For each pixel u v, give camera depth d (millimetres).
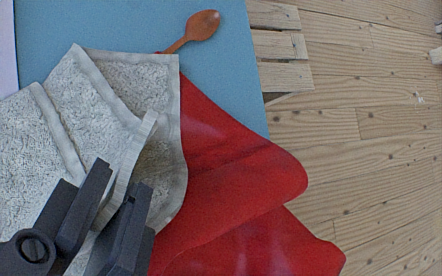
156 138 263
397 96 1499
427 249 1442
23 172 192
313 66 1279
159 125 267
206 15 315
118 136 210
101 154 203
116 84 263
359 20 1478
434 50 1702
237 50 330
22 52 242
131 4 289
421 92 1610
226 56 323
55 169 197
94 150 208
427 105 1618
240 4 342
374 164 1344
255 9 856
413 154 1486
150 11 296
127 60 272
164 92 272
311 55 1285
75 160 200
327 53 1328
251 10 849
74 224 95
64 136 208
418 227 1427
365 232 1260
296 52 891
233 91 319
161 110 269
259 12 860
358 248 1231
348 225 1225
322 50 1318
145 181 204
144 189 125
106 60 266
